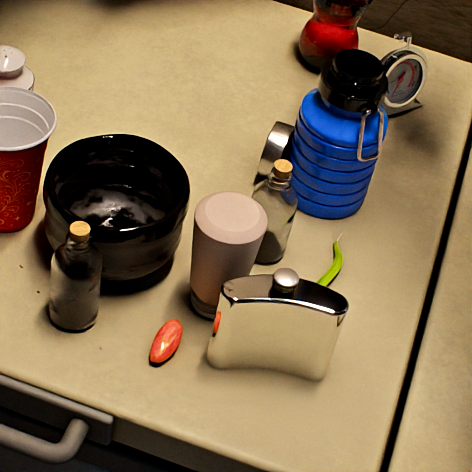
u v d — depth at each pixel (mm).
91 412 831
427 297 1051
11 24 1148
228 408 848
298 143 979
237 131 1081
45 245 937
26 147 858
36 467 935
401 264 987
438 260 1047
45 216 904
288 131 1007
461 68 1218
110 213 954
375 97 929
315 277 959
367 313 939
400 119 1136
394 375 896
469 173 1092
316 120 952
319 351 852
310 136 959
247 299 816
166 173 929
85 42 1145
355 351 908
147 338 884
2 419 898
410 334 931
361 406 869
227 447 823
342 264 976
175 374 863
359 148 946
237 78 1141
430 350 921
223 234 827
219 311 831
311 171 979
